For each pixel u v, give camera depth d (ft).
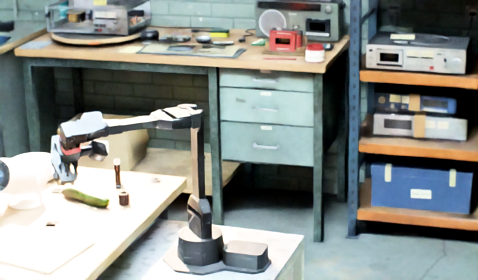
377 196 15.189
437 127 14.666
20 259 8.663
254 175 17.286
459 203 14.851
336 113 16.063
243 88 14.811
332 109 15.749
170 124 8.646
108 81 17.566
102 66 15.288
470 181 14.684
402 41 14.297
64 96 17.918
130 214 9.628
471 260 14.405
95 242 9.030
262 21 15.677
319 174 14.787
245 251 9.081
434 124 14.663
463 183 14.734
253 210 16.384
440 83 14.107
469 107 15.090
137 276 9.036
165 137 17.561
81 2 16.550
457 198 14.835
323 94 14.454
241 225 15.822
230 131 15.077
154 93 17.358
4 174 9.492
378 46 14.277
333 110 15.826
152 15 16.917
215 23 16.614
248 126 14.963
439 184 14.846
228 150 15.187
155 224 10.140
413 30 15.664
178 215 16.252
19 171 9.567
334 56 14.660
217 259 9.194
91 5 16.513
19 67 16.534
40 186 9.818
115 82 17.531
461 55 13.954
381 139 14.867
